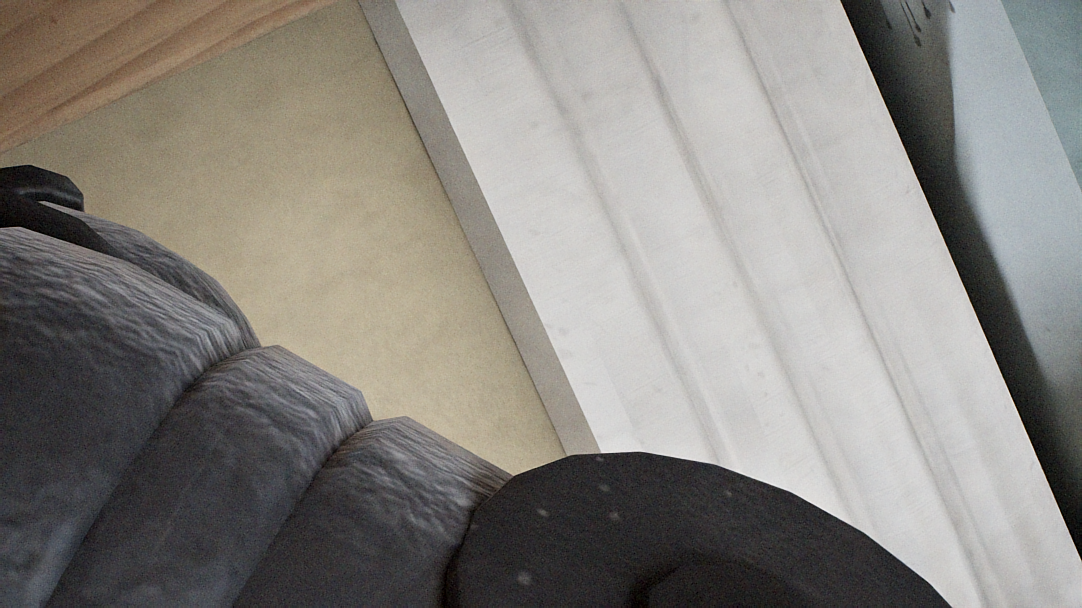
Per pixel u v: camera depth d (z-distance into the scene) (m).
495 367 0.536
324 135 0.522
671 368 0.535
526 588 0.091
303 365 0.099
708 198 0.544
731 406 0.542
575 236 0.525
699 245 0.538
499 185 0.521
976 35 2.232
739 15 0.551
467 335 0.533
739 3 0.552
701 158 0.545
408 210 0.529
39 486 0.090
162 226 0.505
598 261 0.527
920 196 0.568
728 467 0.543
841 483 0.555
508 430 0.536
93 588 0.089
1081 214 2.228
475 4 0.518
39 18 0.445
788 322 0.551
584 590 0.092
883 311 0.562
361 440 0.095
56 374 0.091
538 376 0.536
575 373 0.527
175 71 0.458
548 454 0.540
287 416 0.094
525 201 0.521
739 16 0.551
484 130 0.519
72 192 0.133
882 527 0.558
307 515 0.091
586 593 0.092
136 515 0.090
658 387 0.531
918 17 2.279
